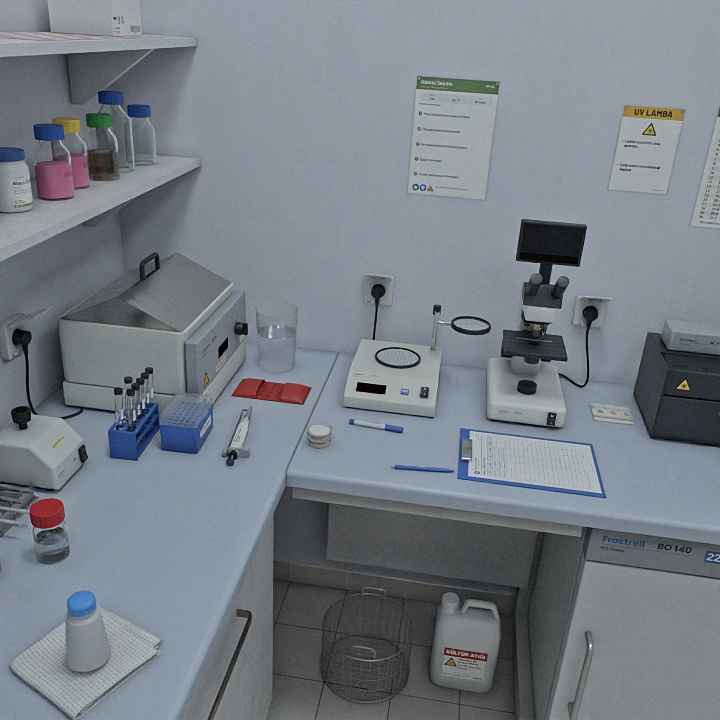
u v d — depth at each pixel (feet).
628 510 5.036
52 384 6.087
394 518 7.478
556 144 6.107
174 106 6.447
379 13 5.905
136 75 6.387
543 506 5.044
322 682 7.172
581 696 5.650
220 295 6.245
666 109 5.872
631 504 5.103
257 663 5.564
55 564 4.232
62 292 6.079
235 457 5.321
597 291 6.554
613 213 6.262
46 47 4.056
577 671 5.774
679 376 5.698
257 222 6.762
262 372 6.665
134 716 3.353
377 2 5.875
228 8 6.058
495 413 6.005
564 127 6.045
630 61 5.778
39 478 4.799
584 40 5.766
